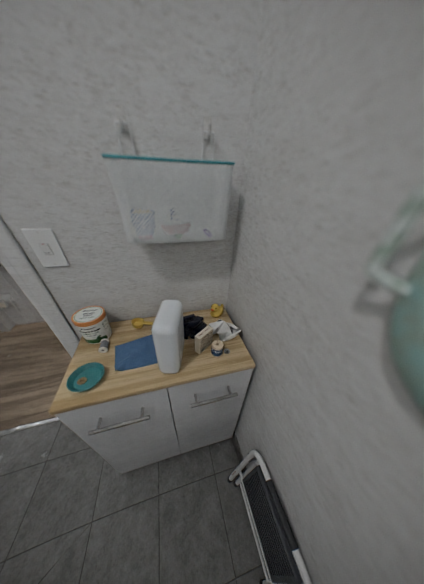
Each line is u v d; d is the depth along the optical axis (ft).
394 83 0.721
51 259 1.906
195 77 1.450
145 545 2.656
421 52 0.659
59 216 1.733
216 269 2.495
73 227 1.808
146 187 1.427
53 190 1.620
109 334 2.282
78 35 1.245
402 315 0.653
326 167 0.996
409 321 0.635
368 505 1.037
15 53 1.235
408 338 0.644
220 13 1.330
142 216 1.553
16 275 1.904
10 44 1.217
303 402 1.421
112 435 2.169
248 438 2.781
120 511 2.892
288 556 1.821
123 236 1.961
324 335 1.139
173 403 2.093
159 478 3.181
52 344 5.515
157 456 3.010
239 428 3.167
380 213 0.787
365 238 0.851
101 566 2.540
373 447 0.953
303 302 1.275
